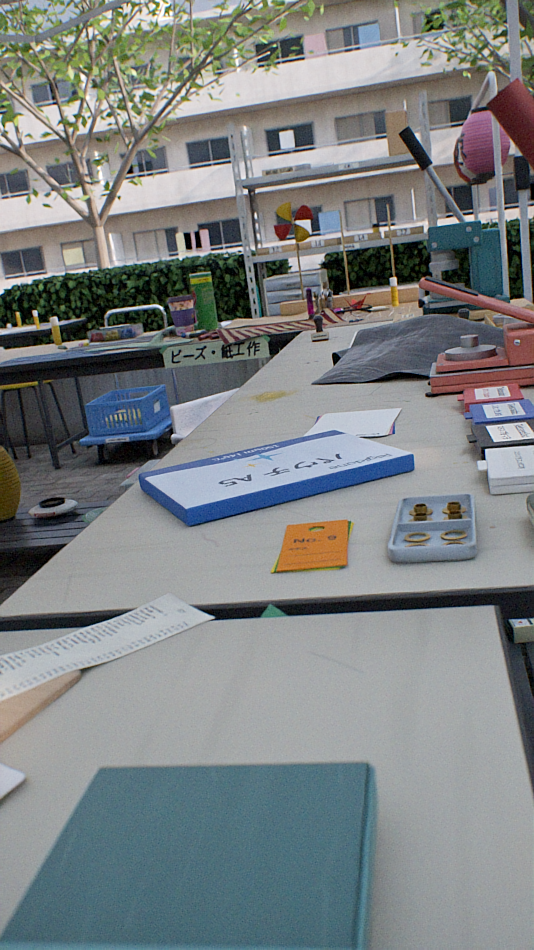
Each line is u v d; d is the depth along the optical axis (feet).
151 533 2.425
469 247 6.565
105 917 0.878
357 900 0.925
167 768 1.123
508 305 3.770
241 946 0.817
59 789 1.270
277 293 13.398
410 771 1.198
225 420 3.940
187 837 0.983
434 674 1.449
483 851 1.027
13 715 1.480
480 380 3.747
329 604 1.818
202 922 0.853
